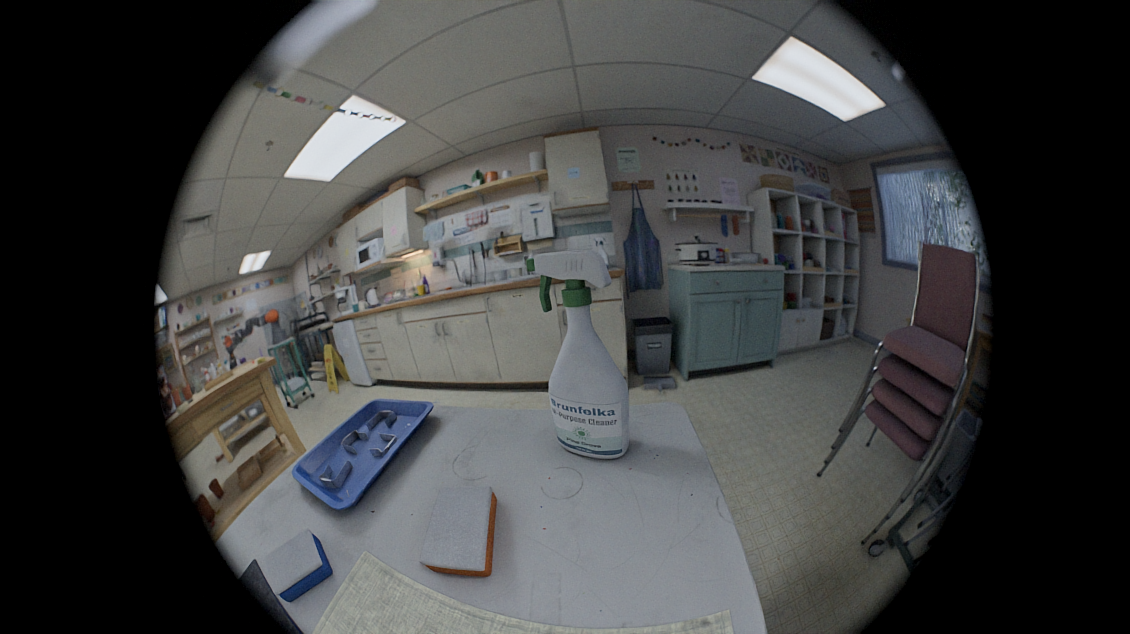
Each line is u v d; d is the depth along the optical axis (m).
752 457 0.899
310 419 1.380
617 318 1.650
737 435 1.084
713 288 1.531
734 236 1.887
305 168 0.793
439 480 0.261
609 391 0.262
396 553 0.134
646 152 1.769
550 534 0.189
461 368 1.915
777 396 1.287
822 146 1.112
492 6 0.316
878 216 0.953
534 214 1.940
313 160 0.787
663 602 0.099
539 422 0.393
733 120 1.328
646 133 1.705
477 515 0.187
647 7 0.355
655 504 0.211
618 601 0.109
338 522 0.139
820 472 0.589
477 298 1.719
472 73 0.791
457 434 0.367
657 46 0.652
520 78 0.952
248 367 0.477
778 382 1.436
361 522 0.157
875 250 1.152
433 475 0.269
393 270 2.353
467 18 0.351
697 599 0.092
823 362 1.467
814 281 1.673
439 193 2.057
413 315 1.829
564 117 1.533
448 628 0.068
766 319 1.540
